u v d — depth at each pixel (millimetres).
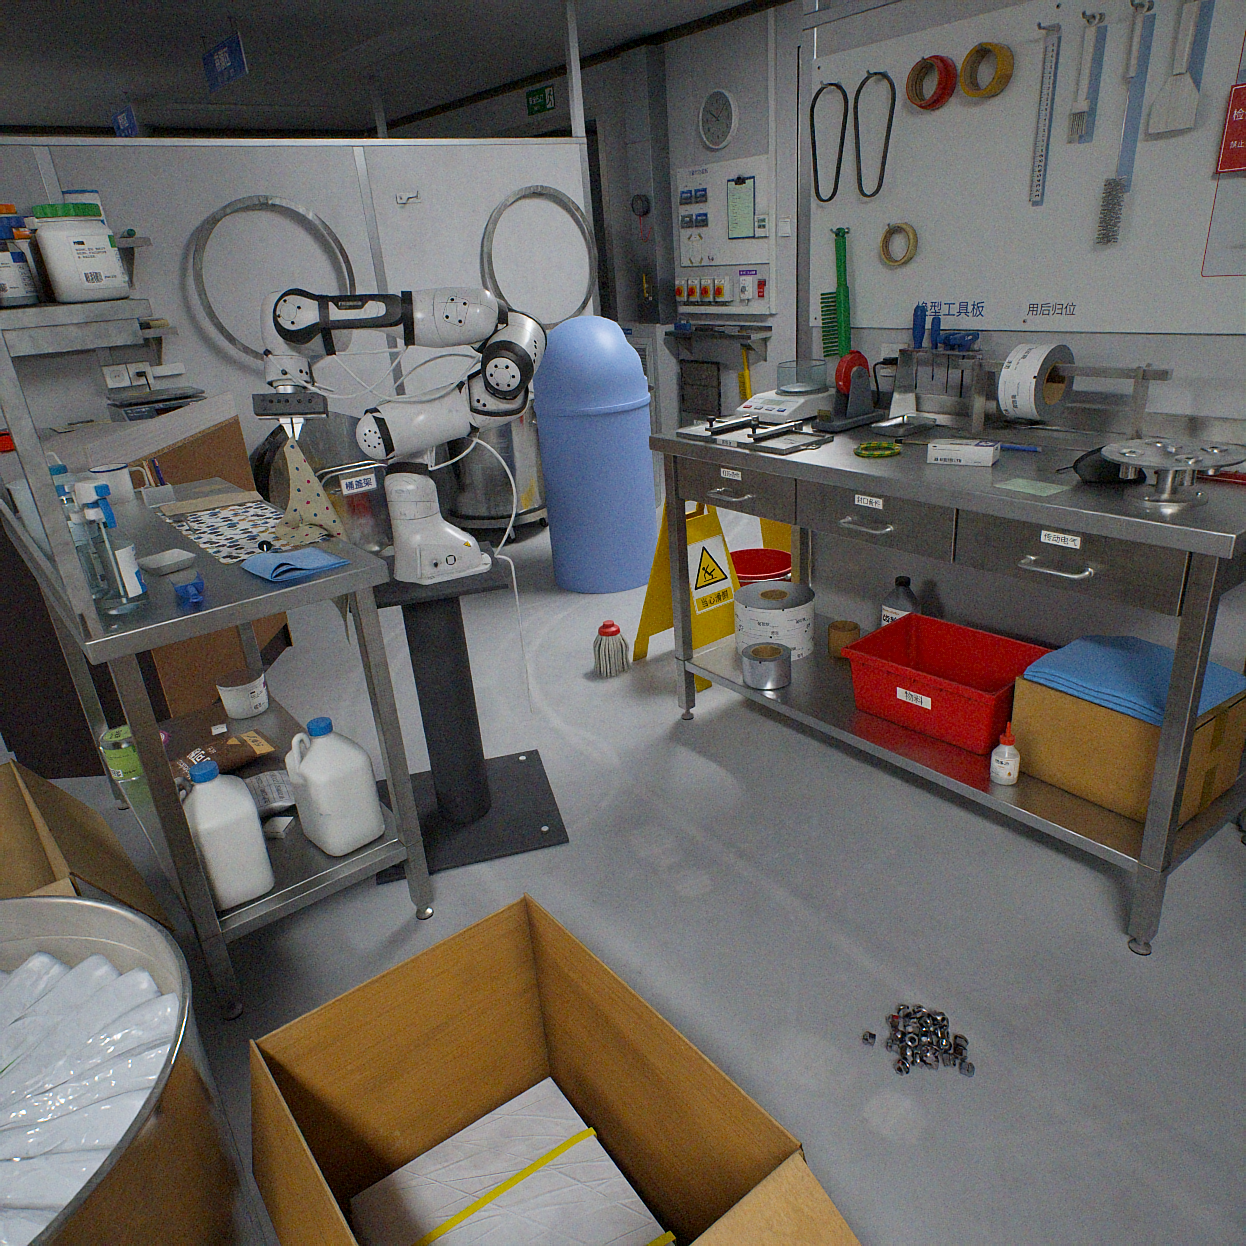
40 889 1512
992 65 2039
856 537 2026
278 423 4209
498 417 1905
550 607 3698
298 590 1623
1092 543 1613
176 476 2762
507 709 2911
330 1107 1241
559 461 3628
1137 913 1759
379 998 1241
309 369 1901
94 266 1355
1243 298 1801
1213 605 1501
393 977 1245
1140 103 1842
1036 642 2378
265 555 1720
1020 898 1949
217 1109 1086
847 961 1819
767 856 2136
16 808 1947
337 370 4305
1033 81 1983
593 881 2101
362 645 1769
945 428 2242
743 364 5822
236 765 2276
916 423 2291
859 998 1732
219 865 1755
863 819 2240
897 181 2291
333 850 1912
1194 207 1820
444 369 4624
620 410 3525
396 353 4452
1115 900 1925
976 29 2044
